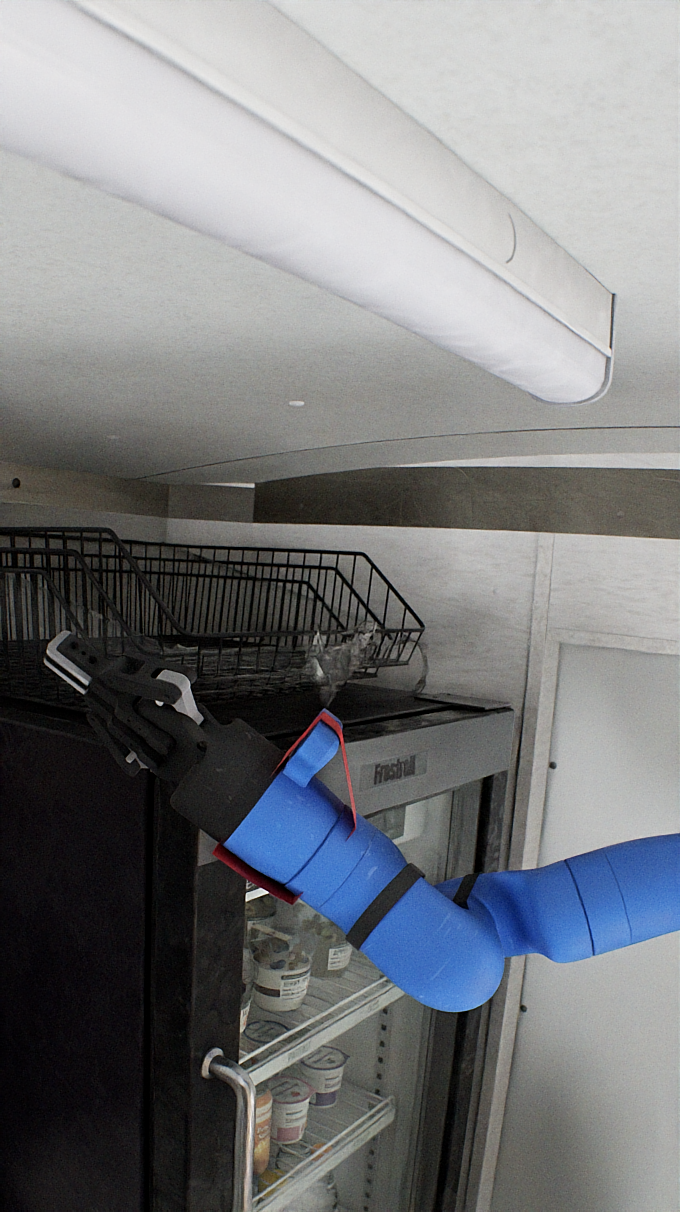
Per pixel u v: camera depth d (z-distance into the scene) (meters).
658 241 0.436
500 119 0.329
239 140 0.265
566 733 1.287
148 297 0.595
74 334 0.682
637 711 1.223
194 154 0.256
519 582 1.247
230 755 0.587
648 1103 1.253
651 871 0.586
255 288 0.573
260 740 0.607
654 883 0.583
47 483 1.285
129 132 0.238
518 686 1.263
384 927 0.590
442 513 1.304
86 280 0.558
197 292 0.584
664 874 0.583
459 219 0.372
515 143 0.349
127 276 0.552
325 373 0.806
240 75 0.257
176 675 0.570
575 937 0.589
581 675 1.267
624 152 0.345
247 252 0.327
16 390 0.860
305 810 0.591
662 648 1.135
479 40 0.276
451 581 1.309
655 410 0.862
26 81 0.209
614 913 0.585
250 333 0.682
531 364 0.475
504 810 1.292
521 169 0.373
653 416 0.892
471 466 1.270
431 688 1.344
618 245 0.449
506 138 0.345
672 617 1.128
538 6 0.254
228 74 0.253
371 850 0.599
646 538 1.137
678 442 1.025
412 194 0.341
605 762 1.257
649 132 0.325
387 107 0.320
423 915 0.586
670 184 0.368
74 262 0.525
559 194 0.395
